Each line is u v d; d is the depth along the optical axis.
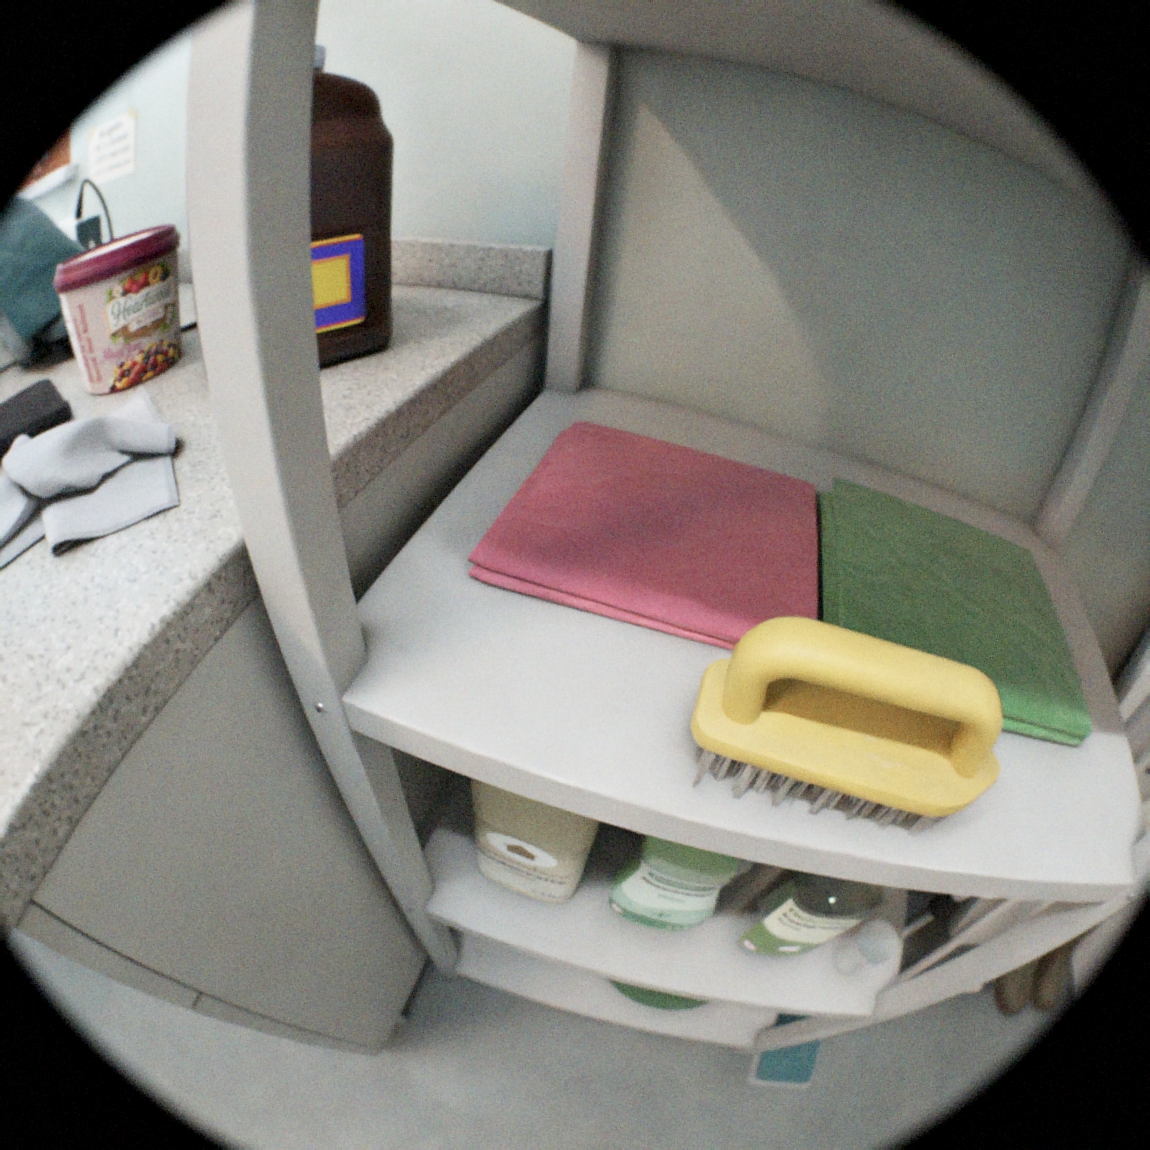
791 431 0.525
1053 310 0.345
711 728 0.239
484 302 0.492
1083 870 0.204
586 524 0.371
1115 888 0.194
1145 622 0.463
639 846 0.590
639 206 0.437
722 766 0.253
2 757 0.135
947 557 0.371
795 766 0.228
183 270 0.584
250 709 0.271
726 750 0.236
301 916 0.361
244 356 0.162
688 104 0.362
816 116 0.333
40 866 0.133
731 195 0.406
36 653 0.173
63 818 0.148
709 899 0.458
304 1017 0.382
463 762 0.273
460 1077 0.683
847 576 0.344
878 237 0.382
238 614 0.245
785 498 0.418
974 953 0.327
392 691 0.283
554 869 0.465
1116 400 0.334
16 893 0.118
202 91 0.102
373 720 0.278
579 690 0.294
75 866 0.154
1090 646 0.342
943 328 0.407
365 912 0.486
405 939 0.635
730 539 0.372
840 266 0.412
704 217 0.427
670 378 0.533
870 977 0.462
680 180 0.411
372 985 0.547
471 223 0.489
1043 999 0.659
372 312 0.365
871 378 0.464
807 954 0.491
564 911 0.530
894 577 0.349
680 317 0.493
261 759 0.288
